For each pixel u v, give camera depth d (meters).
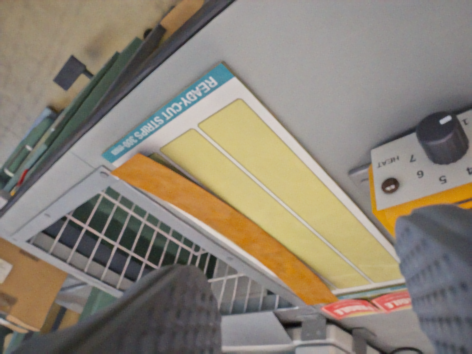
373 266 0.352
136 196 0.330
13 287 0.638
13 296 0.631
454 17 0.156
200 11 0.197
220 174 0.280
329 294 0.393
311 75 0.198
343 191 0.272
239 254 0.390
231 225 0.335
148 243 0.809
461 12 0.154
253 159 0.259
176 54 0.204
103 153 0.287
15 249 0.666
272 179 0.273
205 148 0.259
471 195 0.166
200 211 0.321
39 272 0.684
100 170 0.307
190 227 0.358
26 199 0.389
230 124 0.236
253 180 0.278
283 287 0.441
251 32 0.185
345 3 0.163
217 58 0.201
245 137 0.243
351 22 0.170
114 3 1.074
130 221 0.793
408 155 0.199
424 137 0.172
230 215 0.320
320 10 0.168
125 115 0.252
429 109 0.200
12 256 0.657
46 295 0.676
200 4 0.893
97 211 0.738
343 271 0.372
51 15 1.141
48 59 1.297
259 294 1.072
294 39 0.183
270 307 0.527
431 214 0.052
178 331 0.057
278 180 0.272
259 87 0.212
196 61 0.205
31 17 1.158
